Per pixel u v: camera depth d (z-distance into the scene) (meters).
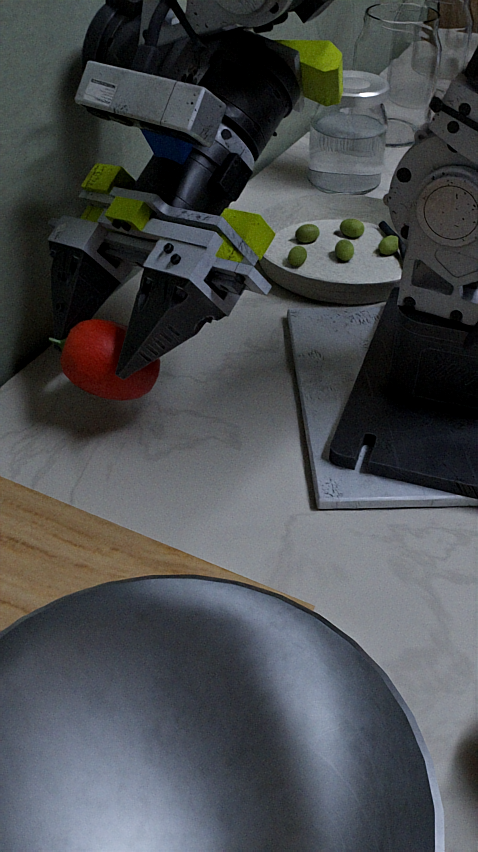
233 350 0.639
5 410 0.582
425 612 0.455
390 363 0.595
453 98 0.441
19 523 0.500
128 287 0.706
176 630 0.342
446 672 0.427
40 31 0.539
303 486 0.528
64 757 0.318
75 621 0.333
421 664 0.430
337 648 0.319
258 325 0.665
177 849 0.320
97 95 0.487
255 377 0.613
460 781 0.384
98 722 0.327
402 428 0.542
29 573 0.471
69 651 0.333
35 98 0.554
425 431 0.540
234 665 0.338
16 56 0.527
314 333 0.641
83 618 0.334
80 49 0.579
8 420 0.574
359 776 0.310
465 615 0.454
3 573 0.471
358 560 0.482
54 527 0.498
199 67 0.560
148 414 0.580
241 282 0.463
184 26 0.492
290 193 0.846
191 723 0.334
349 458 0.522
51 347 0.639
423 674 0.426
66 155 0.602
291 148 0.932
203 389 0.602
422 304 0.520
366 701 0.313
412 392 0.552
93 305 0.556
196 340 0.648
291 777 0.325
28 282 0.607
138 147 0.681
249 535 0.496
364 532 0.499
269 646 0.337
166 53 0.531
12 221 0.571
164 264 0.483
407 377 0.547
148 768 0.327
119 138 0.653
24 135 0.556
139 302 0.495
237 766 0.331
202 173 0.512
